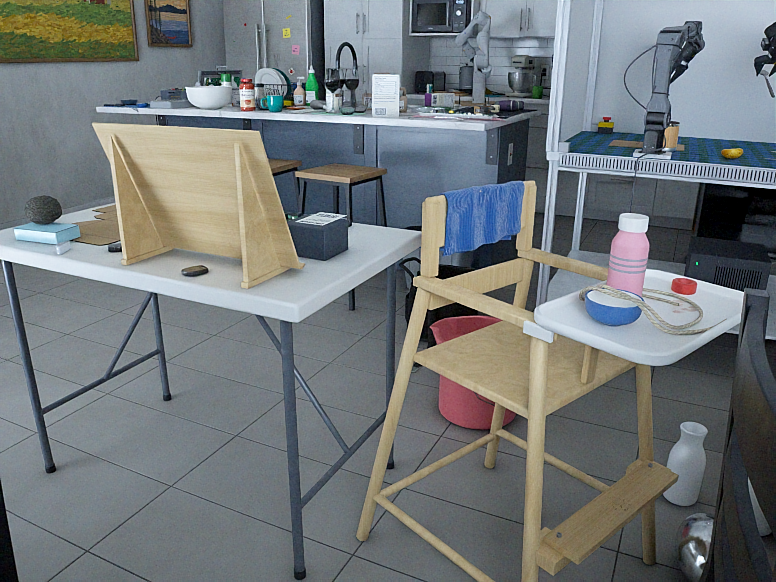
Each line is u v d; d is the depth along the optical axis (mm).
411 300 2770
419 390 2392
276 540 1627
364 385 2425
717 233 3347
